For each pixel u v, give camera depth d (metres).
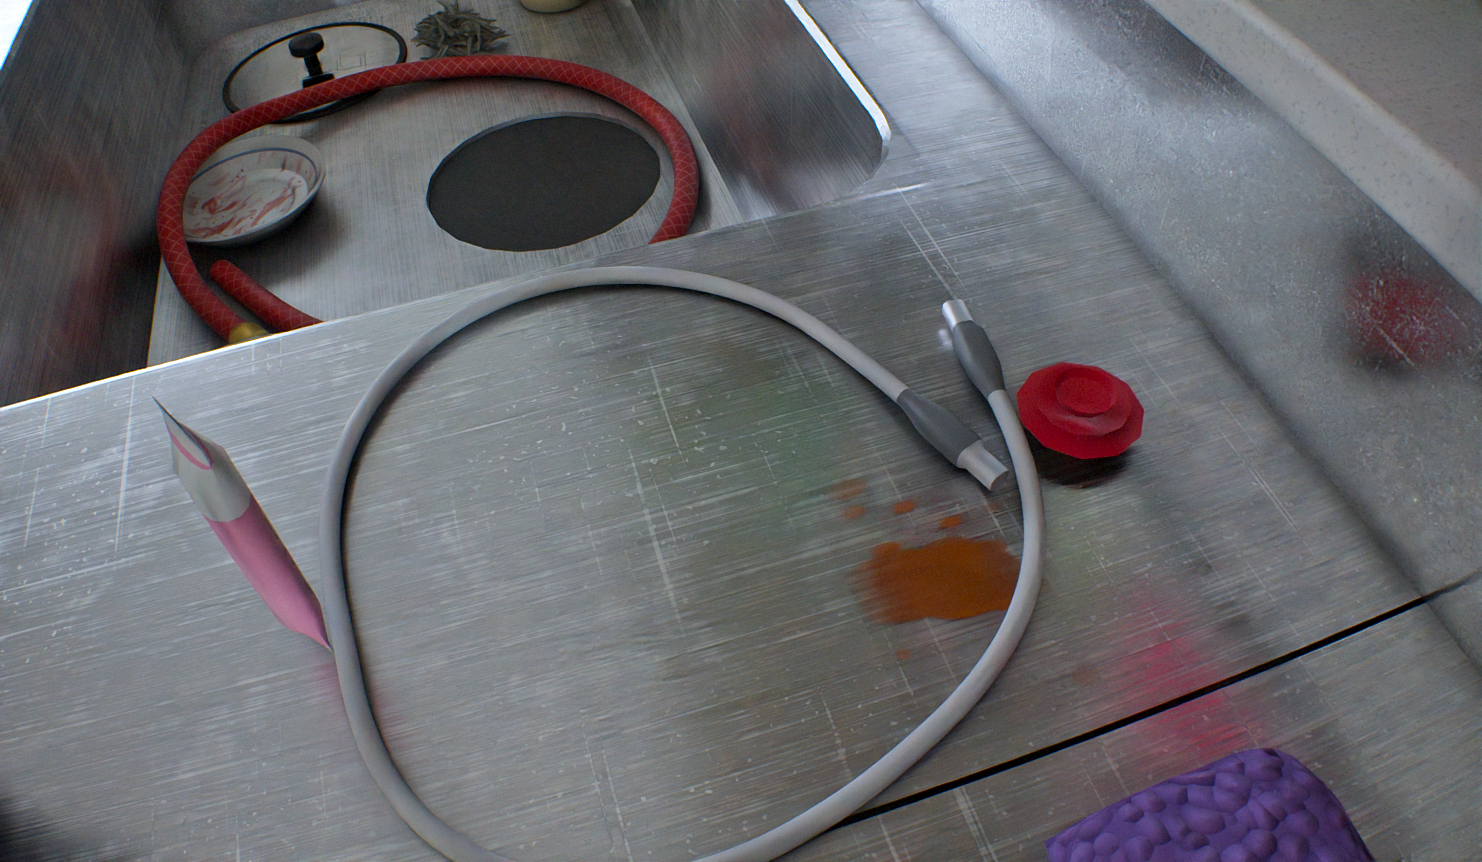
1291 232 0.282
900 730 0.247
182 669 0.262
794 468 0.301
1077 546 0.280
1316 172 0.266
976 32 0.434
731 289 0.344
